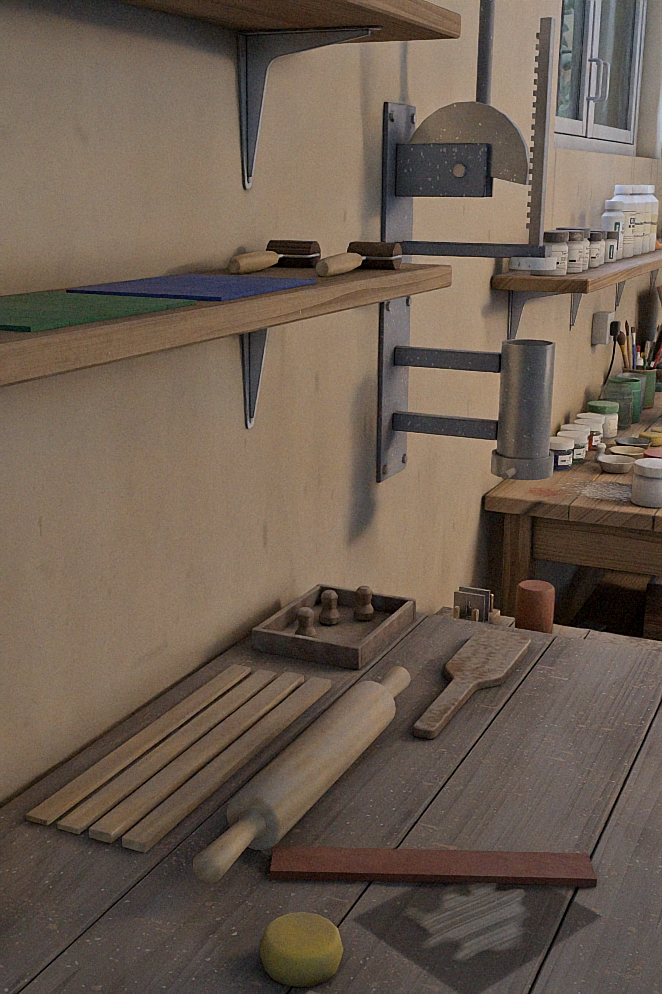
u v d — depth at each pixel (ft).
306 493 5.667
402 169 6.117
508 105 7.830
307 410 5.569
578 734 4.265
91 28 3.781
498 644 4.975
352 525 6.236
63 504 3.937
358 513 6.292
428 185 6.079
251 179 4.805
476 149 5.933
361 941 3.095
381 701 4.167
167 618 4.631
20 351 2.542
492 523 8.661
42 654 3.929
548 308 9.397
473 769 4.004
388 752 4.118
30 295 3.403
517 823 3.670
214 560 4.920
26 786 3.935
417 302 6.724
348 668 4.822
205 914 3.203
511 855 3.446
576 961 3.024
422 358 6.355
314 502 5.763
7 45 3.440
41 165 3.637
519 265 5.944
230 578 5.067
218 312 3.284
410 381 6.771
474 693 4.599
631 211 9.810
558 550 8.366
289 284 3.853
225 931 3.132
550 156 8.919
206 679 4.707
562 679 4.736
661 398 12.085
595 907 3.250
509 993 2.903
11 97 3.481
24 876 3.372
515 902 3.259
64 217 3.767
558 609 11.021
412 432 6.900
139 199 4.129
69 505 3.967
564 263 7.893
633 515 7.898
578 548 8.301
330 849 3.469
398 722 4.347
